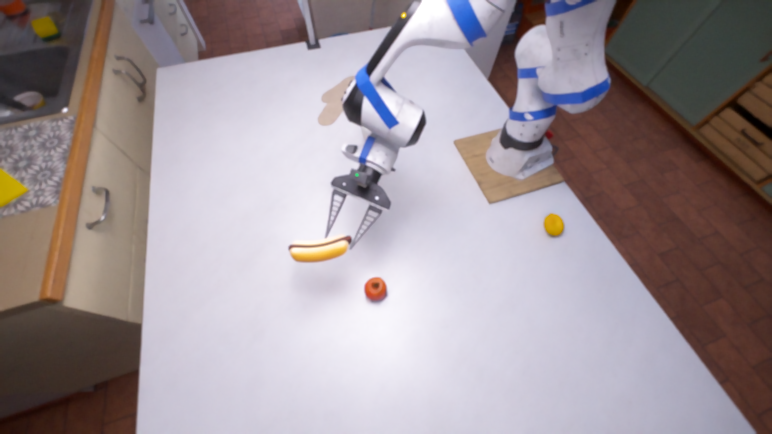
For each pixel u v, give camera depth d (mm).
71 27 1123
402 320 767
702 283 1593
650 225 1761
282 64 1270
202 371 705
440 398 685
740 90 1748
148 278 813
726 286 1587
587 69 623
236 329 752
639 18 2134
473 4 444
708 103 1924
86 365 1036
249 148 1041
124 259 913
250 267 831
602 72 628
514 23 2436
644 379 708
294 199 941
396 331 754
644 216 1791
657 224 1765
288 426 656
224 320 762
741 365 1402
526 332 757
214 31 2670
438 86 1213
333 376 704
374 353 729
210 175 983
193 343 735
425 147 1053
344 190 725
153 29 1640
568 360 726
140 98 1258
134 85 1268
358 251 858
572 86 647
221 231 884
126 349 1034
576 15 552
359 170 658
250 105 1146
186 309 774
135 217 1023
